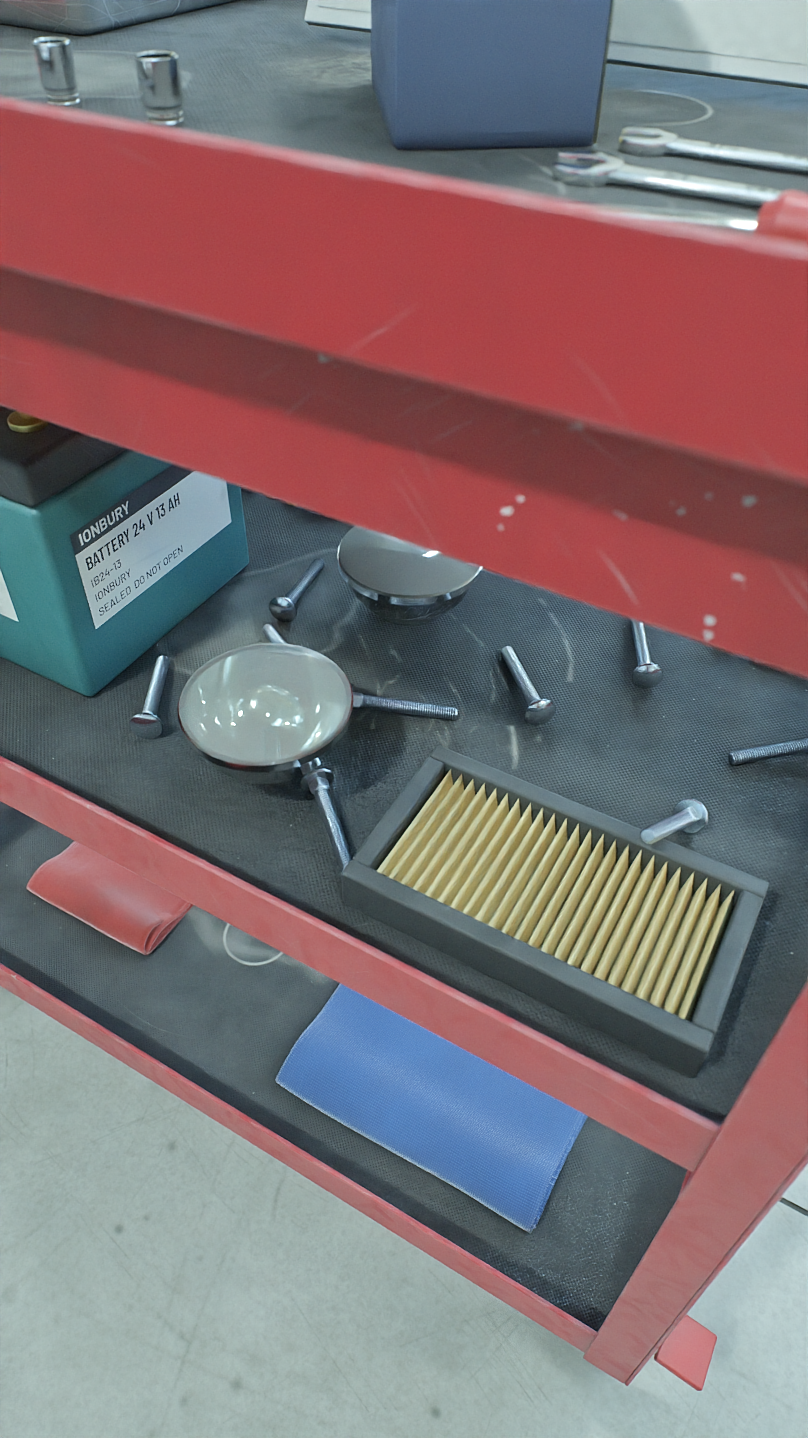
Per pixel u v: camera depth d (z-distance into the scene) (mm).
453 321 242
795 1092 366
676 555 286
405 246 236
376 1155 795
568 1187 779
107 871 984
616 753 640
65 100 435
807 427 214
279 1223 888
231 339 321
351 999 889
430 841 555
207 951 930
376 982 496
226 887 517
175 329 330
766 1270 865
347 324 258
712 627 295
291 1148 756
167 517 668
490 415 288
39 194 284
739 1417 787
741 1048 493
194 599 732
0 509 576
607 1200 773
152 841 529
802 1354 819
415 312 246
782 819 601
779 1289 854
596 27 373
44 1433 774
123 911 940
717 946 526
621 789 617
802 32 447
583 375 233
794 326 203
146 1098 969
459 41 371
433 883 534
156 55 408
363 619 737
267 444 342
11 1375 802
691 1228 481
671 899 542
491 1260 740
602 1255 744
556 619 740
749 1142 404
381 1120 800
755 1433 780
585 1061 440
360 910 547
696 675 696
